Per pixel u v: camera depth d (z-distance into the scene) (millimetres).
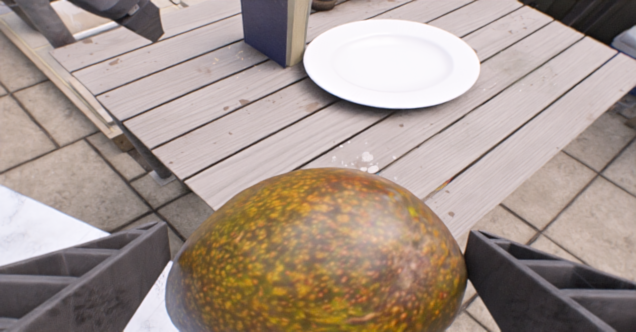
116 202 1186
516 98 637
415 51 663
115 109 543
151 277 92
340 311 75
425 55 659
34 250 452
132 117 543
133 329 414
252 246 82
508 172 546
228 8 701
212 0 711
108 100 551
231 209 96
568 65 704
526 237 1255
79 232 470
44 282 64
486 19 763
